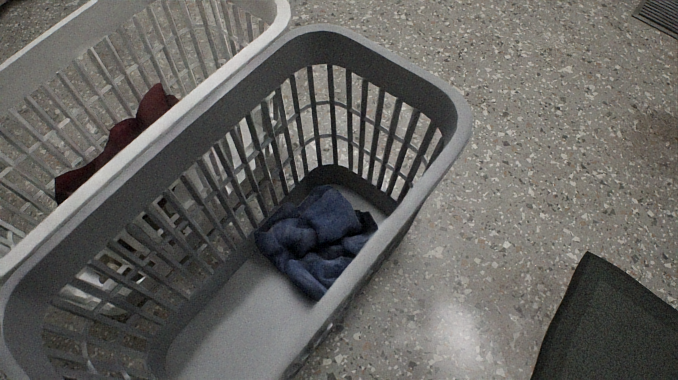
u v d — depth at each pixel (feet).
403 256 2.323
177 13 3.200
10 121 2.751
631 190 2.502
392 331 2.144
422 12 3.187
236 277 2.258
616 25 3.152
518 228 2.394
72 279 1.406
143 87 2.867
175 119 1.523
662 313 2.123
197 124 1.531
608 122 2.730
